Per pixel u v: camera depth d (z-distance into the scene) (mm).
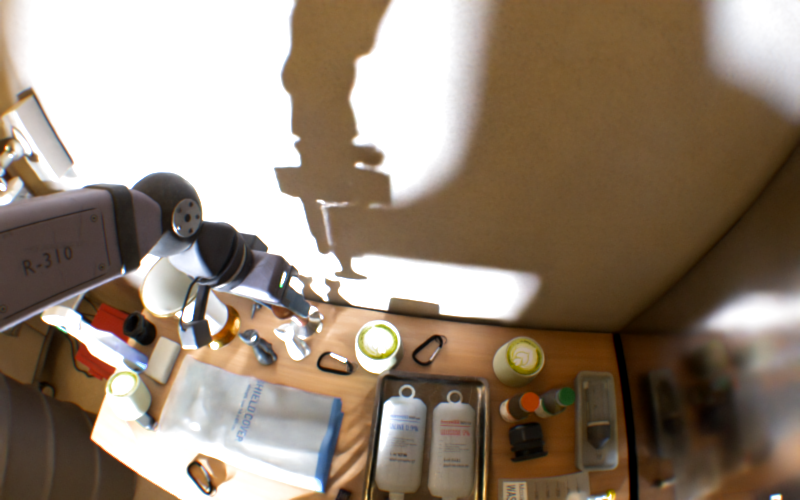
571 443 482
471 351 609
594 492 412
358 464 456
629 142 284
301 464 444
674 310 452
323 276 585
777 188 240
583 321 615
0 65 180
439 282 549
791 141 202
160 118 321
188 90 290
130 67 255
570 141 300
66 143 354
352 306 672
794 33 115
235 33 239
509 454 475
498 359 557
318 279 597
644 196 336
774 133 208
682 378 390
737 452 222
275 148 356
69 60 226
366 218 440
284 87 289
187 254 219
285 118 321
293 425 489
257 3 216
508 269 494
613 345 617
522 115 288
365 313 652
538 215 393
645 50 205
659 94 233
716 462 251
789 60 139
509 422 505
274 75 278
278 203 436
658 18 177
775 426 178
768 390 210
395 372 541
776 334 221
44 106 280
